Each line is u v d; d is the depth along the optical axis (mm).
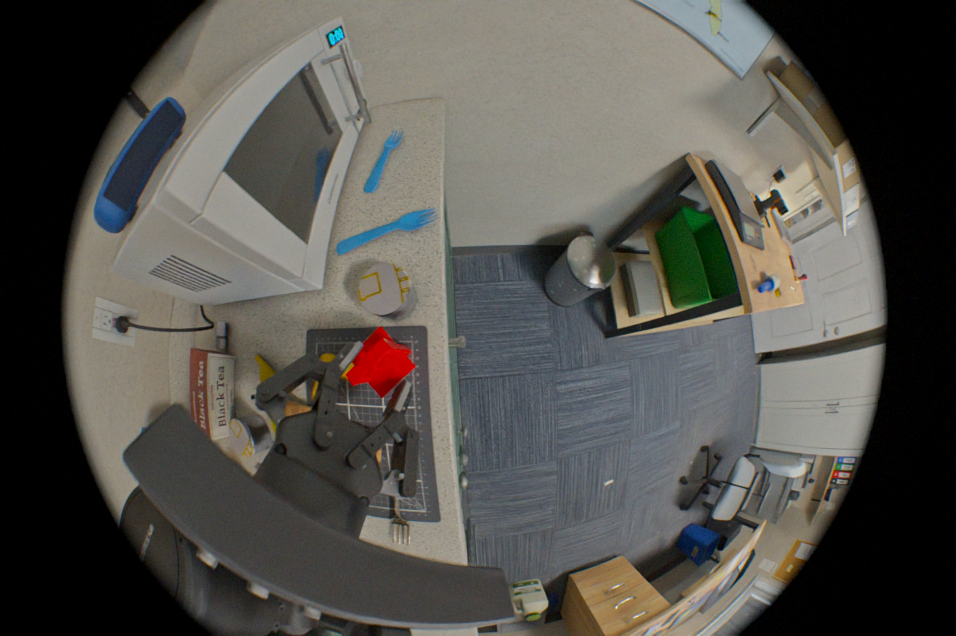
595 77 307
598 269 879
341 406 262
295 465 84
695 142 389
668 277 784
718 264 663
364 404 264
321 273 275
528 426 1117
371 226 314
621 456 1082
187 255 112
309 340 276
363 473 126
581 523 989
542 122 472
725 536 552
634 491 1027
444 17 190
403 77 323
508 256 1291
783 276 378
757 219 347
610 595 533
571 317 1235
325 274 298
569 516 1003
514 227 1026
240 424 201
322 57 149
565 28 199
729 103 185
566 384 1164
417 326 285
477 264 1275
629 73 266
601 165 609
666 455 1074
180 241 90
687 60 151
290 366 131
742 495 549
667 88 261
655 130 411
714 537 570
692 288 647
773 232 426
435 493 244
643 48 183
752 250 373
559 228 1035
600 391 1160
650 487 1028
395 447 177
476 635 166
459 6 167
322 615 134
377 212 319
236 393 253
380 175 327
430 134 357
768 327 1052
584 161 603
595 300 1260
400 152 346
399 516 225
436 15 184
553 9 159
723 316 783
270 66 81
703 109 262
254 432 214
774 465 355
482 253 1276
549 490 1043
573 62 281
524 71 324
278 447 94
